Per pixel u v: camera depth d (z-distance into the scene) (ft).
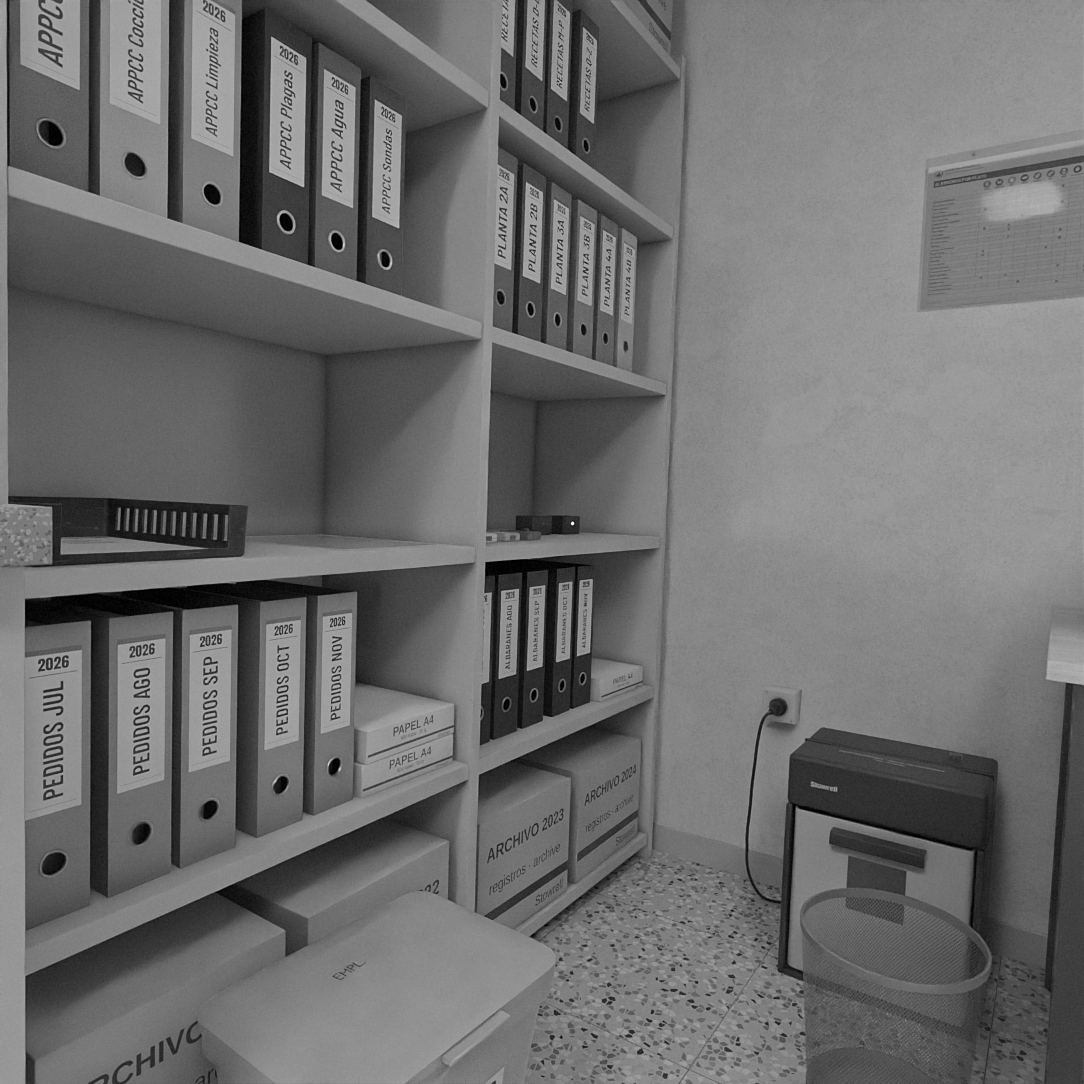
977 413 5.333
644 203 6.407
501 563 5.954
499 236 4.527
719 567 6.385
